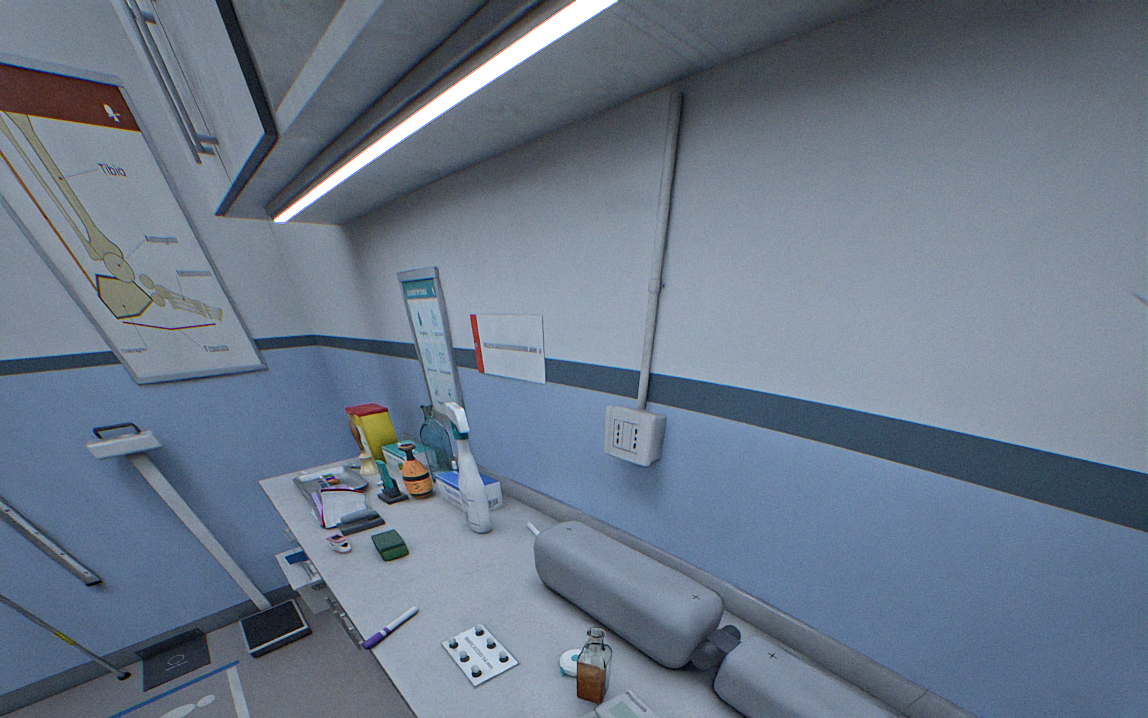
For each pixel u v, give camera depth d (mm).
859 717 392
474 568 764
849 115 280
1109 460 279
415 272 799
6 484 1231
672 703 526
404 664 572
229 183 621
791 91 294
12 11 811
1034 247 253
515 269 612
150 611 1744
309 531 893
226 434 1567
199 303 1292
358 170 566
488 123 426
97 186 1021
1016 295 270
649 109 368
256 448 1668
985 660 419
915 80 249
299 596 2212
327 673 1770
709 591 511
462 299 751
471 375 875
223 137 537
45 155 942
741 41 283
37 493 1292
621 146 405
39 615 1478
